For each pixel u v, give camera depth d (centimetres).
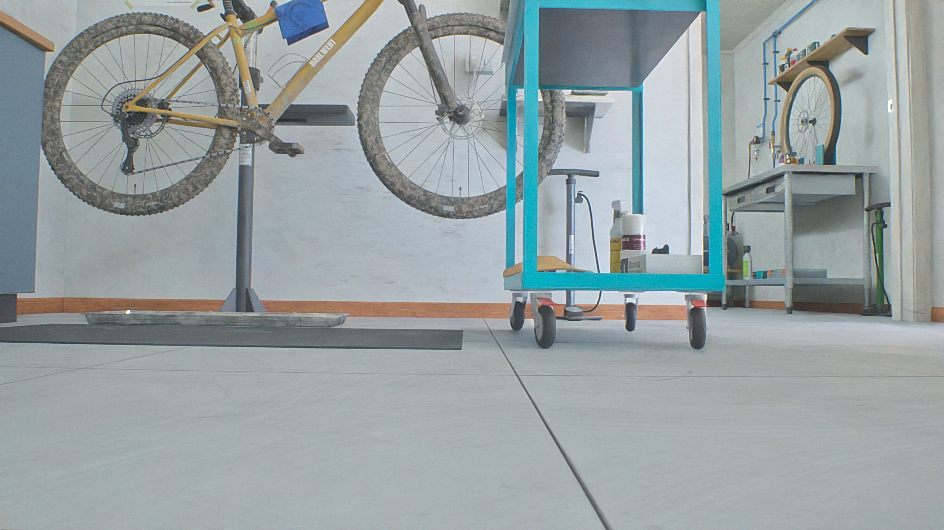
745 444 49.4
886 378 88.8
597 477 40.4
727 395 73.6
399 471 41.3
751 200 447.5
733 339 166.2
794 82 444.9
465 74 290.2
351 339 146.3
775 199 430.0
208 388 74.4
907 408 64.9
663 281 133.7
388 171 226.3
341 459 44.0
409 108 289.5
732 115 606.7
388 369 95.3
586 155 289.2
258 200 287.6
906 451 46.8
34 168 199.9
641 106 197.9
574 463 43.7
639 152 199.3
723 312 418.1
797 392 76.0
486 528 31.4
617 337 170.4
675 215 288.5
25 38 193.4
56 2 275.2
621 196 288.7
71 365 93.2
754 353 126.6
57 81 227.8
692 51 290.0
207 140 288.4
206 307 284.6
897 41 298.8
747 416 60.9
